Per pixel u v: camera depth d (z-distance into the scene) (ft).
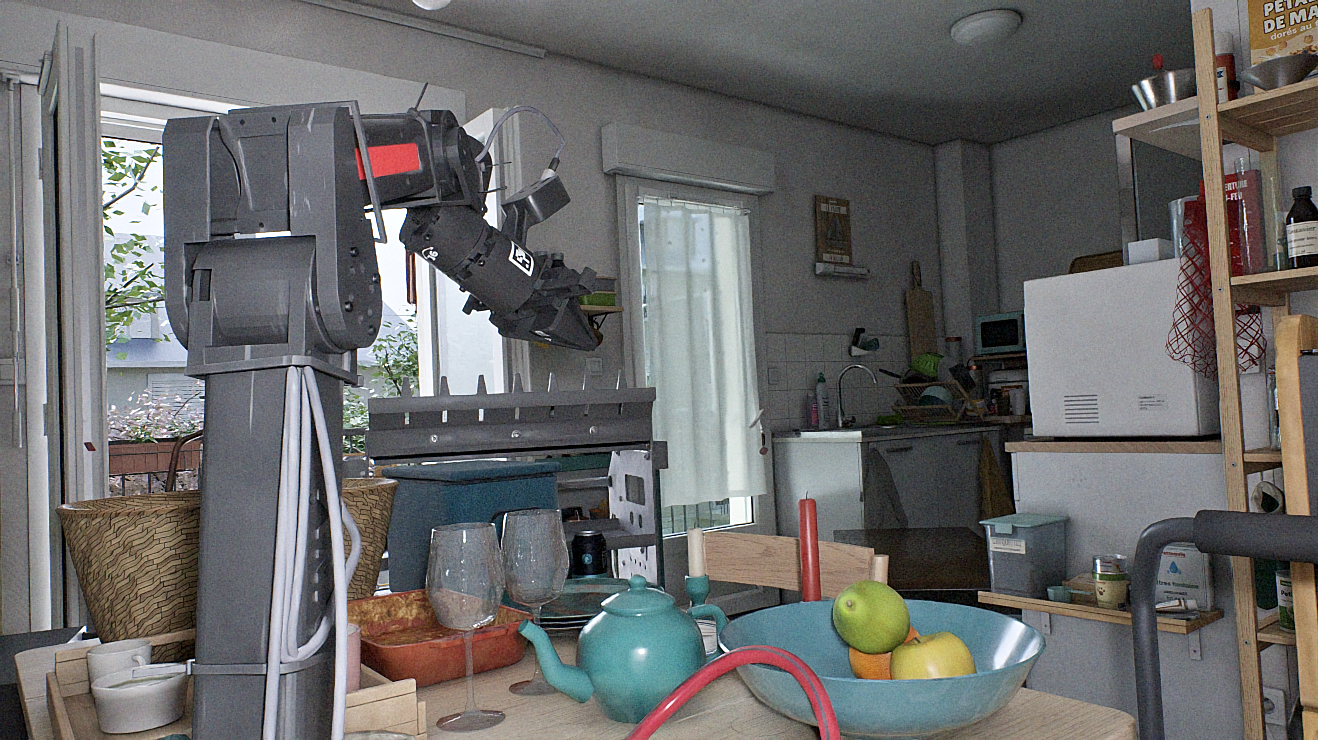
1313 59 5.608
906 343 17.831
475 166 2.270
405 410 6.226
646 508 7.164
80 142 7.468
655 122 14.206
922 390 16.891
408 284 17.047
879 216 17.588
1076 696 7.905
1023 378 17.403
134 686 2.871
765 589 14.892
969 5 12.135
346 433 16.273
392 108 11.111
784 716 2.805
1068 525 7.943
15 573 8.799
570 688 2.771
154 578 3.725
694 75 14.211
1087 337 7.886
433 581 4.672
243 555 1.322
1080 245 17.494
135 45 9.400
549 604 4.276
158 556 3.722
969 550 11.207
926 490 14.820
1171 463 7.259
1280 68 5.656
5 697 5.153
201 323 1.363
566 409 6.656
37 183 9.099
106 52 9.232
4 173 8.945
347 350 1.484
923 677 2.560
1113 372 7.711
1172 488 7.256
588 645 2.821
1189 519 1.811
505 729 2.812
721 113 15.112
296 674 1.298
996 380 17.664
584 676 2.796
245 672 1.276
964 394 16.001
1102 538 7.707
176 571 3.748
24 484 8.888
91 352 7.425
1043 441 8.237
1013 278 18.616
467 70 12.207
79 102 7.482
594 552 4.686
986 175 18.870
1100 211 17.179
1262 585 6.376
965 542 11.841
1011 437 18.695
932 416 17.844
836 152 16.902
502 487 4.660
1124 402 7.641
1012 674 2.383
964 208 18.295
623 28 12.342
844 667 3.064
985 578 9.485
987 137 18.414
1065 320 8.041
